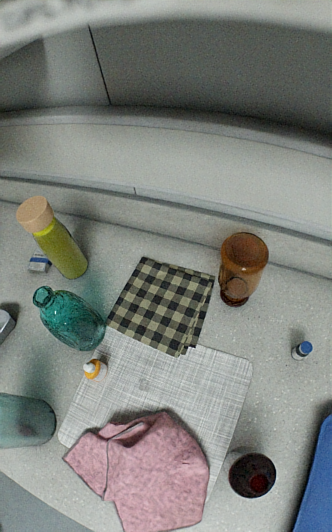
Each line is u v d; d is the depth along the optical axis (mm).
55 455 392
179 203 498
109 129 353
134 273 542
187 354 459
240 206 397
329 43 185
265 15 52
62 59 301
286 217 376
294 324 461
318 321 456
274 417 388
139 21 232
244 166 328
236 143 303
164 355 463
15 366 482
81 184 555
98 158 414
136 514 331
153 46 257
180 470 331
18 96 382
